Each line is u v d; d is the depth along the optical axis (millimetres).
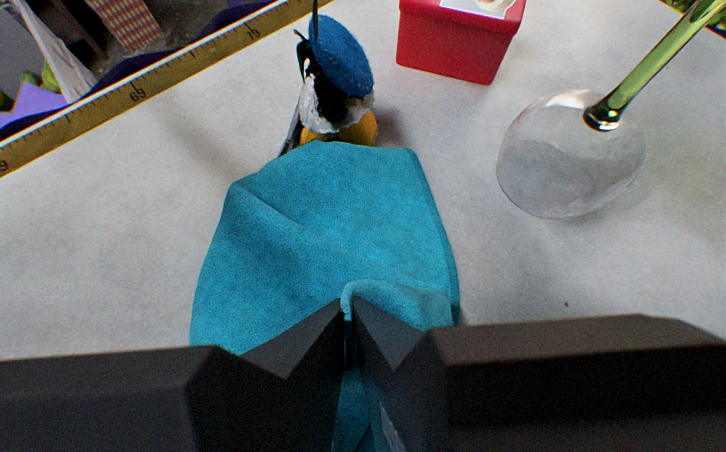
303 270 162
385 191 197
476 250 197
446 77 246
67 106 252
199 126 233
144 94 243
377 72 249
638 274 190
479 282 190
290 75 249
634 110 233
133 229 205
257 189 180
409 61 244
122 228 205
